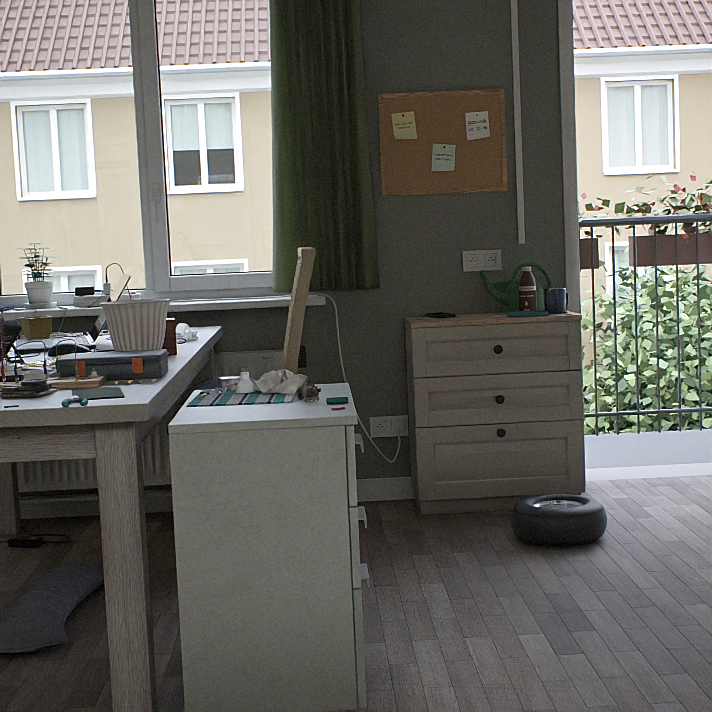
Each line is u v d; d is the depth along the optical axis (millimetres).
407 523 4651
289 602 2673
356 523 2664
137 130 5028
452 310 5019
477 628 3398
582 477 4753
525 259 5010
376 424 5047
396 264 4993
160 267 5061
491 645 3255
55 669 3221
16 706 2973
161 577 4056
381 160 4938
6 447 2646
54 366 3388
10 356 3869
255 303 4836
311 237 4875
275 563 2663
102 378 2977
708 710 2762
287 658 2684
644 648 3180
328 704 2697
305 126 4809
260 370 4881
